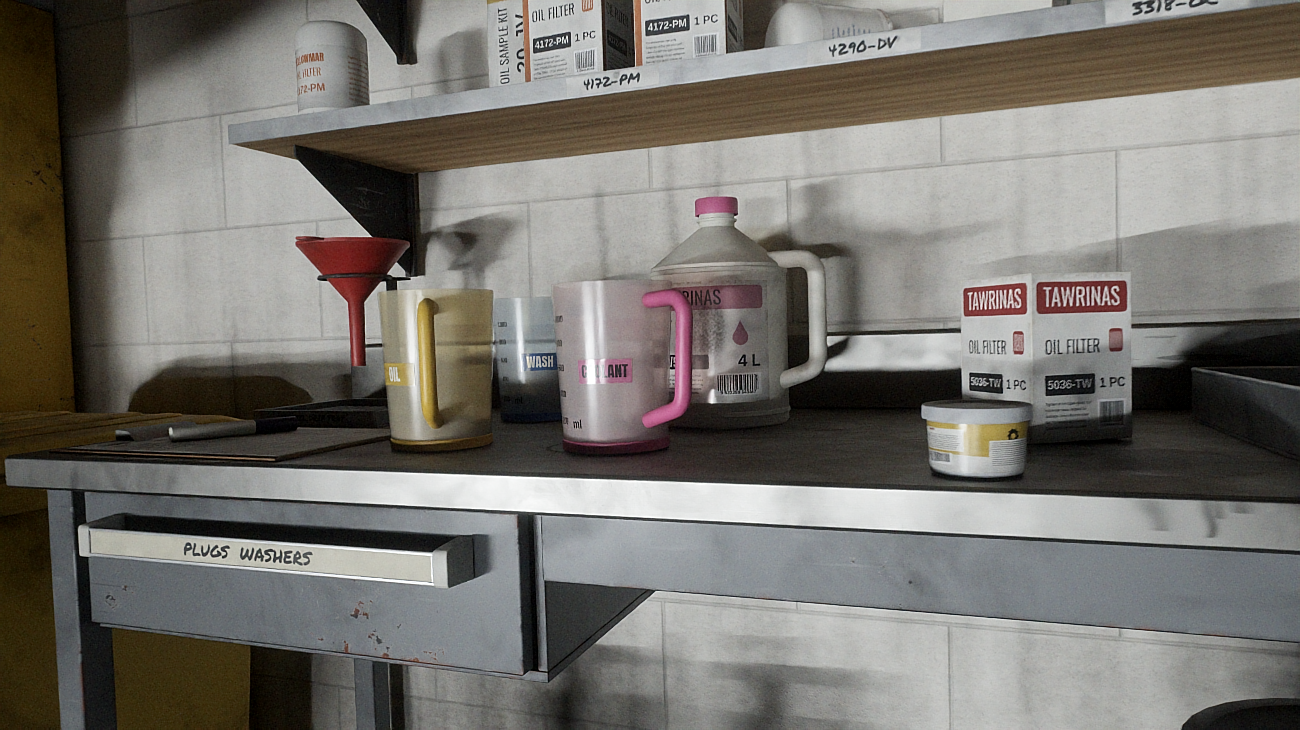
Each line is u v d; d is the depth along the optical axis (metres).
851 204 1.184
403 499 0.753
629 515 0.680
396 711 1.489
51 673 1.103
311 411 1.127
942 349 1.122
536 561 0.767
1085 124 1.081
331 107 1.144
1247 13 0.768
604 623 0.886
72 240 1.705
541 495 0.706
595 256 1.319
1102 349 0.781
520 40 1.118
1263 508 0.533
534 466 0.743
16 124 1.595
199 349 1.604
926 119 1.145
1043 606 0.611
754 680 1.264
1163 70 0.939
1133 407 1.049
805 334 1.214
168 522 0.891
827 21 1.006
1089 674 1.109
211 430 0.985
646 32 0.981
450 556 0.731
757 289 0.972
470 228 1.393
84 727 0.951
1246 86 1.021
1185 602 0.580
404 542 0.791
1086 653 1.109
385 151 1.231
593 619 0.861
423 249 1.425
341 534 0.815
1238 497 0.540
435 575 0.731
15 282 1.590
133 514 0.908
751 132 1.180
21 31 1.606
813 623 1.230
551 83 0.988
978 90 0.999
